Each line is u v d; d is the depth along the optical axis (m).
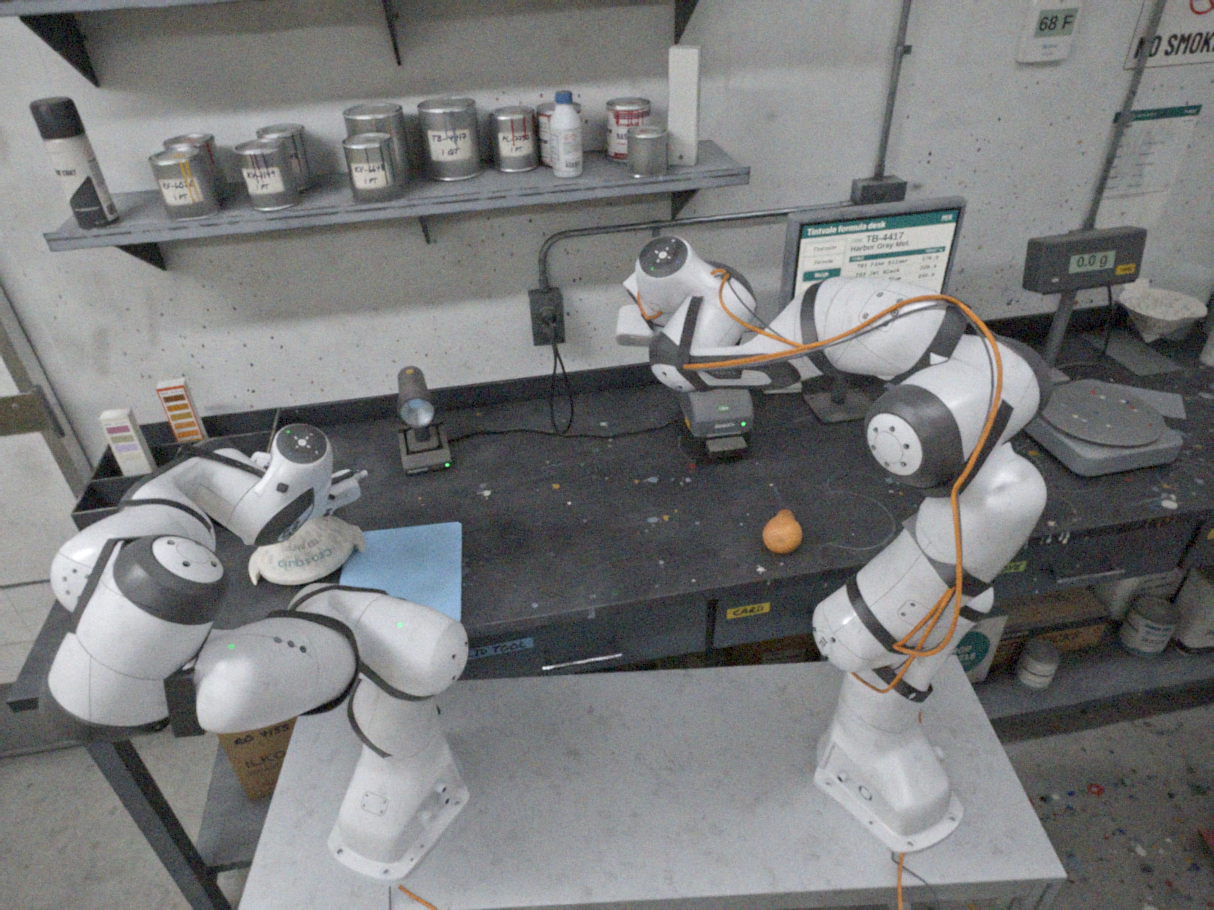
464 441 1.812
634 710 1.364
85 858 2.003
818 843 1.168
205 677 0.788
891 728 1.139
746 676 1.412
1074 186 1.890
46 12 1.164
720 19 1.551
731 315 1.007
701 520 1.565
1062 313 1.729
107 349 1.702
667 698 1.381
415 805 1.158
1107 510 1.544
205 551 0.792
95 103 1.446
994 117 1.760
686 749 1.300
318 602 0.999
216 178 1.457
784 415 1.848
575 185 1.440
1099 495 1.581
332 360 1.806
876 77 1.666
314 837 1.204
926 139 1.761
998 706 2.023
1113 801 2.022
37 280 1.599
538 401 1.937
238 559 1.524
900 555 0.969
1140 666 2.105
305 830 1.214
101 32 1.388
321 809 1.240
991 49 1.675
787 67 1.623
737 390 1.693
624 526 1.559
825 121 1.699
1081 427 1.641
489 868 1.157
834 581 1.520
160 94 1.456
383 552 1.518
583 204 1.707
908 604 0.971
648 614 1.480
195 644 0.784
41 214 1.533
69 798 2.137
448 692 1.408
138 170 1.519
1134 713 2.224
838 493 1.615
